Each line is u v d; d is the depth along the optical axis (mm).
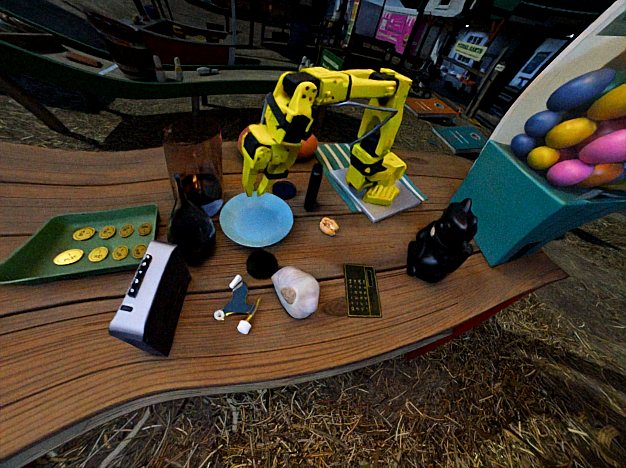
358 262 402
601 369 1354
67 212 334
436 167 686
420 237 398
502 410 1054
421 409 996
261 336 295
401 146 2736
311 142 519
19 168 376
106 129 1937
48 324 239
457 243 332
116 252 305
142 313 196
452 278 420
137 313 194
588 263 2151
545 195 335
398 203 506
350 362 298
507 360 1242
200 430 786
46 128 1761
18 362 220
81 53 1849
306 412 923
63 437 485
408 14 9125
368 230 453
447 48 6677
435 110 3747
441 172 673
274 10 10100
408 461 851
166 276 237
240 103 2703
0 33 1528
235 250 368
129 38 1594
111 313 256
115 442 738
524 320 1472
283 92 267
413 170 636
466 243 303
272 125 267
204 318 291
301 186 494
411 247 430
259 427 839
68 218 309
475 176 482
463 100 6718
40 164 391
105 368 221
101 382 214
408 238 462
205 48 3045
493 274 450
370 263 405
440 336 845
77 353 226
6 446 194
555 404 1142
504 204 415
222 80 1886
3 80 1554
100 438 743
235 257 361
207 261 345
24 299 252
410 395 1040
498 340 1326
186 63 3125
